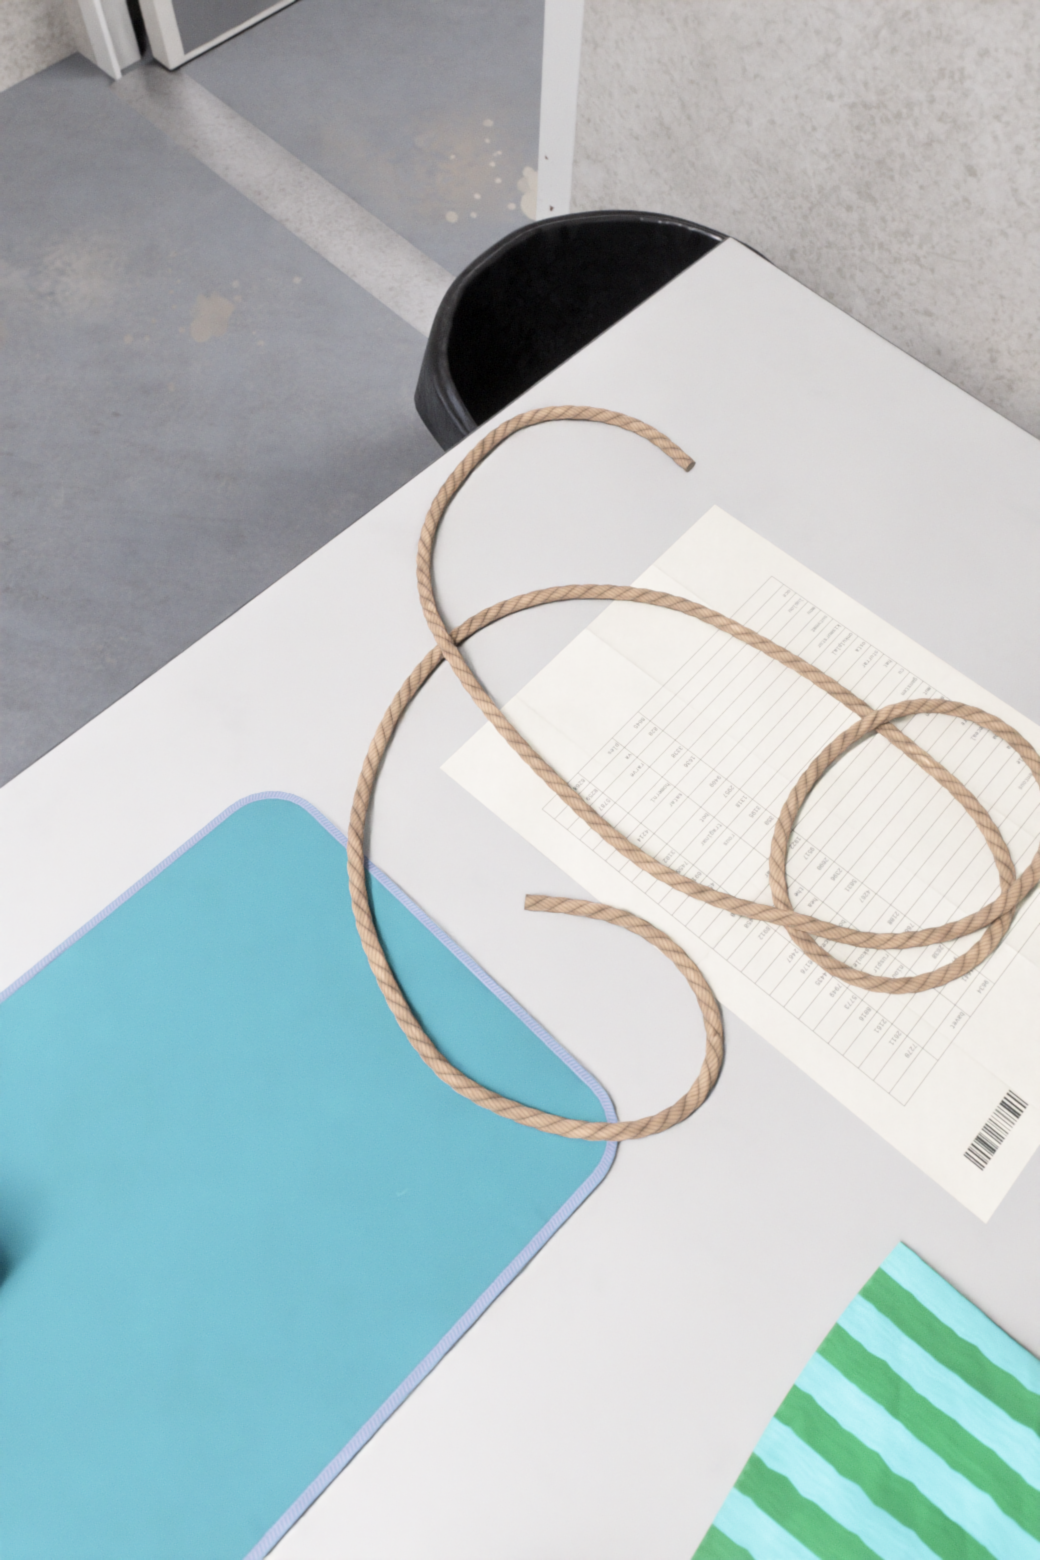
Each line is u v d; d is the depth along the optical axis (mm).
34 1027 495
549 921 525
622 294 1191
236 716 566
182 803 546
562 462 638
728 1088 495
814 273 1136
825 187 1066
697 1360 450
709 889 524
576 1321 455
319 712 568
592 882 533
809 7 969
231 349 1659
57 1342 445
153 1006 500
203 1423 434
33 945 515
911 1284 458
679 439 647
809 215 1098
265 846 533
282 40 1952
